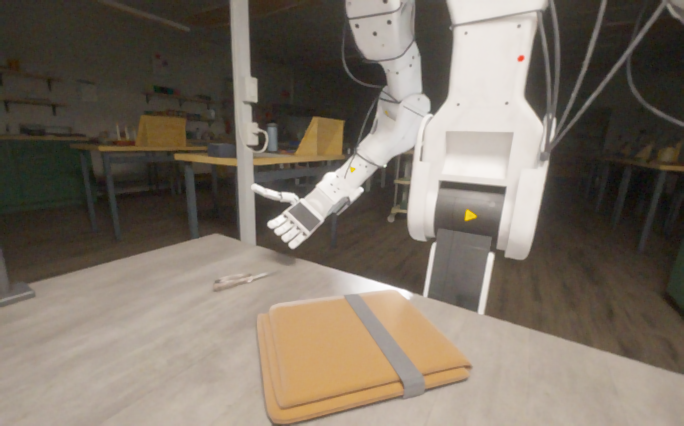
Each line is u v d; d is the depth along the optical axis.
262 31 5.195
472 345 0.426
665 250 3.097
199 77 5.867
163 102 5.374
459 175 0.558
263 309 0.496
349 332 0.411
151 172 5.391
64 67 4.187
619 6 3.824
